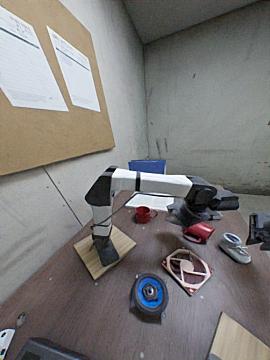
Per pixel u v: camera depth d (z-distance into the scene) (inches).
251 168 63.59
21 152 14.85
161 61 50.43
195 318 11.81
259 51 41.13
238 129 55.60
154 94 58.06
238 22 39.13
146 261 17.48
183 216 15.23
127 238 20.99
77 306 13.45
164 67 51.23
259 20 37.73
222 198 11.47
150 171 35.51
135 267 16.83
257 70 43.69
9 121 13.51
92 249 19.54
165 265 15.98
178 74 51.12
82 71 21.82
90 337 11.27
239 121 53.80
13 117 13.79
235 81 47.03
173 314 12.20
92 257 18.23
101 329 11.68
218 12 38.44
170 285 14.51
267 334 10.54
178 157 73.03
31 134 15.61
